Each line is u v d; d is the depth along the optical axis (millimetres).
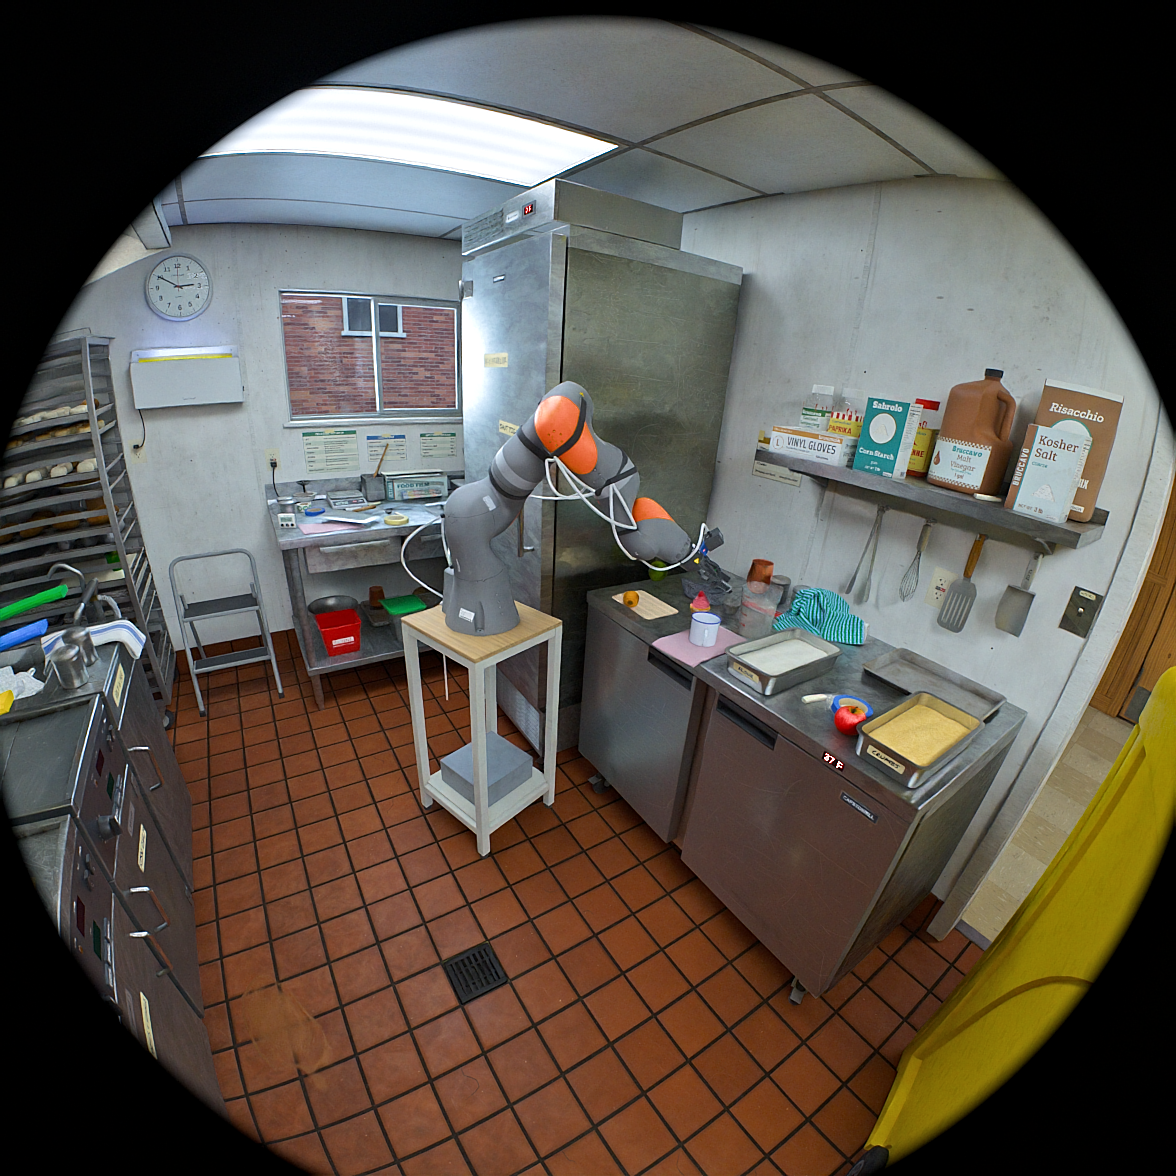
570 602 1948
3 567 1692
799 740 1203
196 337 2202
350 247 2396
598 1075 1269
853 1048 1335
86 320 1884
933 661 1489
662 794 1722
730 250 1827
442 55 841
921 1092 1042
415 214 2131
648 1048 1339
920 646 1569
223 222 2035
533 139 1343
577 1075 1266
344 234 2355
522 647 1655
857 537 1677
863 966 1568
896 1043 1339
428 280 2659
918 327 1370
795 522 1864
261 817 1948
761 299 1774
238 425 2460
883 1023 1397
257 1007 1320
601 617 1822
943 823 1206
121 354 2047
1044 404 1087
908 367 1423
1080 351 1052
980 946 1611
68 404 1989
